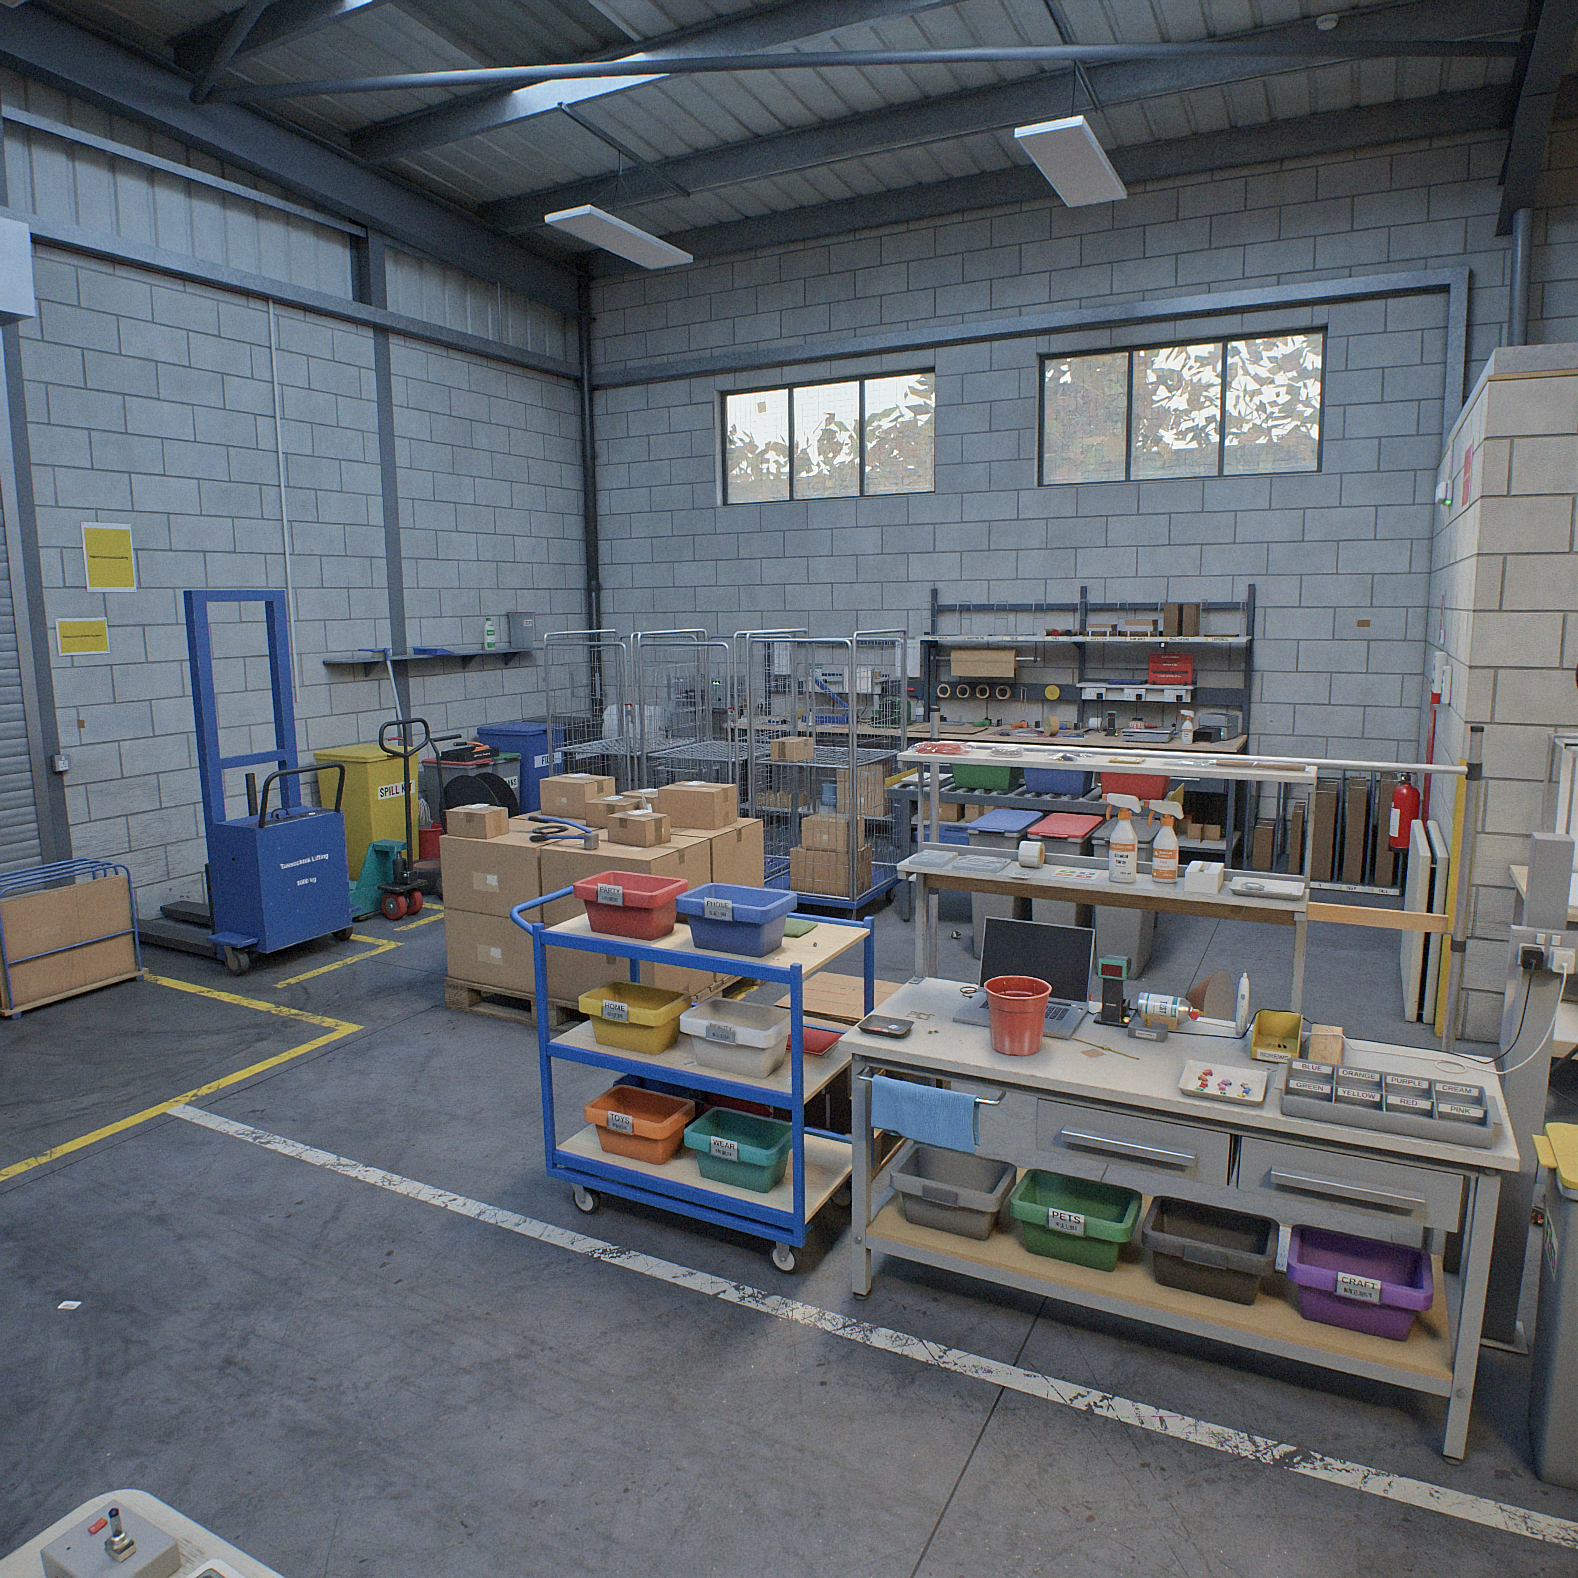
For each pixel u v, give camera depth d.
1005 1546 2.135
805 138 7.446
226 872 5.682
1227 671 7.882
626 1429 2.473
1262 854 7.367
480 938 5.033
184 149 6.730
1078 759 2.875
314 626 7.633
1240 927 6.262
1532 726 4.306
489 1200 3.467
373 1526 2.194
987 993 2.715
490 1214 3.384
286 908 5.713
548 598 9.828
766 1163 3.050
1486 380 4.232
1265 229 7.332
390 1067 4.495
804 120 7.299
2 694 5.788
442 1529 2.189
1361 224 7.065
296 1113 4.079
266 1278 3.048
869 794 8.673
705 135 7.533
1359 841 6.964
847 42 6.352
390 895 6.626
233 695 7.105
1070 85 6.614
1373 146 6.963
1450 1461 2.296
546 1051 3.298
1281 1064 2.504
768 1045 2.997
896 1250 2.863
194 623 5.511
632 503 10.008
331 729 7.819
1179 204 7.556
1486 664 4.346
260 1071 4.458
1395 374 7.110
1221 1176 2.442
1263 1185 2.401
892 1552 2.128
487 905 4.980
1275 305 7.378
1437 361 6.988
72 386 6.053
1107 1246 2.658
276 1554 2.120
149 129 6.301
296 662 7.501
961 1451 2.392
